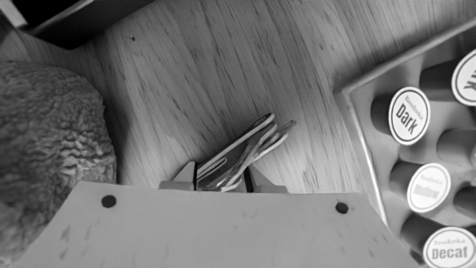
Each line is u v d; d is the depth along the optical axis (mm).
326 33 155
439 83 140
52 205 94
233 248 67
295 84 161
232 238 70
